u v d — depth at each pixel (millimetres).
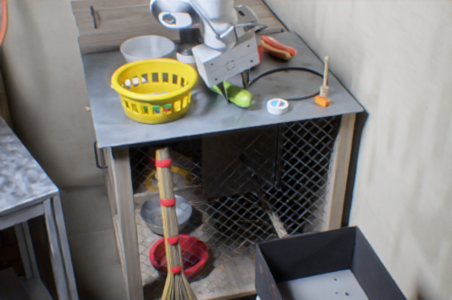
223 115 1591
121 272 2277
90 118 2523
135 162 2451
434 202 1388
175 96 1501
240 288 1911
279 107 1587
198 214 2195
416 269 1512
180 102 1543
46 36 2296
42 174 1529
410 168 1468
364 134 1679
